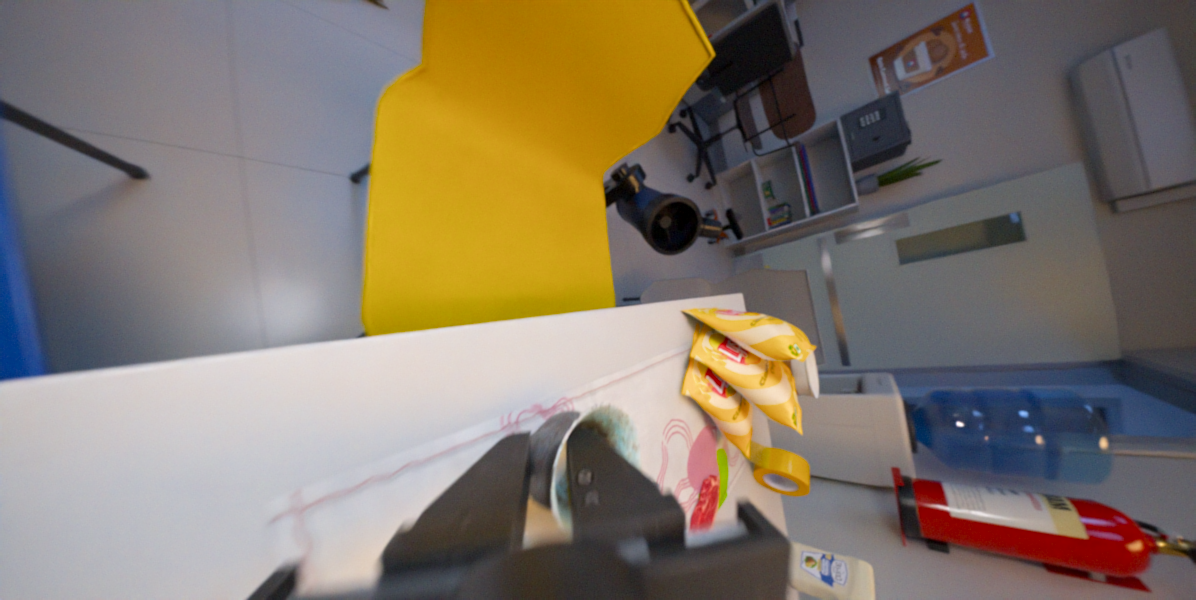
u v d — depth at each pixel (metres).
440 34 0.371
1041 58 1.648
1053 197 1.555
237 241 0.557
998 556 0.645
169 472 0.092
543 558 0.063
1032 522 0.571
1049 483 0.811
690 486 0.336
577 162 0.632
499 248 0.508
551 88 0.493
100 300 0.431
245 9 0.602
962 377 1.920
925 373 2.037
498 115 0.501
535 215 0.582
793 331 0.348
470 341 0.176
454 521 0.086
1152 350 1.488
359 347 0.136
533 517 0.187
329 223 0.671
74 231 0.419
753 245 2.916
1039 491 0.793
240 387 0.107
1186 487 0.674
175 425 0.094
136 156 0.475
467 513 0.090
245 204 0.572
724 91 1.772
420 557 0.074
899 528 0.787
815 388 0.469
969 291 1.824
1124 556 0.486
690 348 0.388
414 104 0.412
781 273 0.970
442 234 0.430
